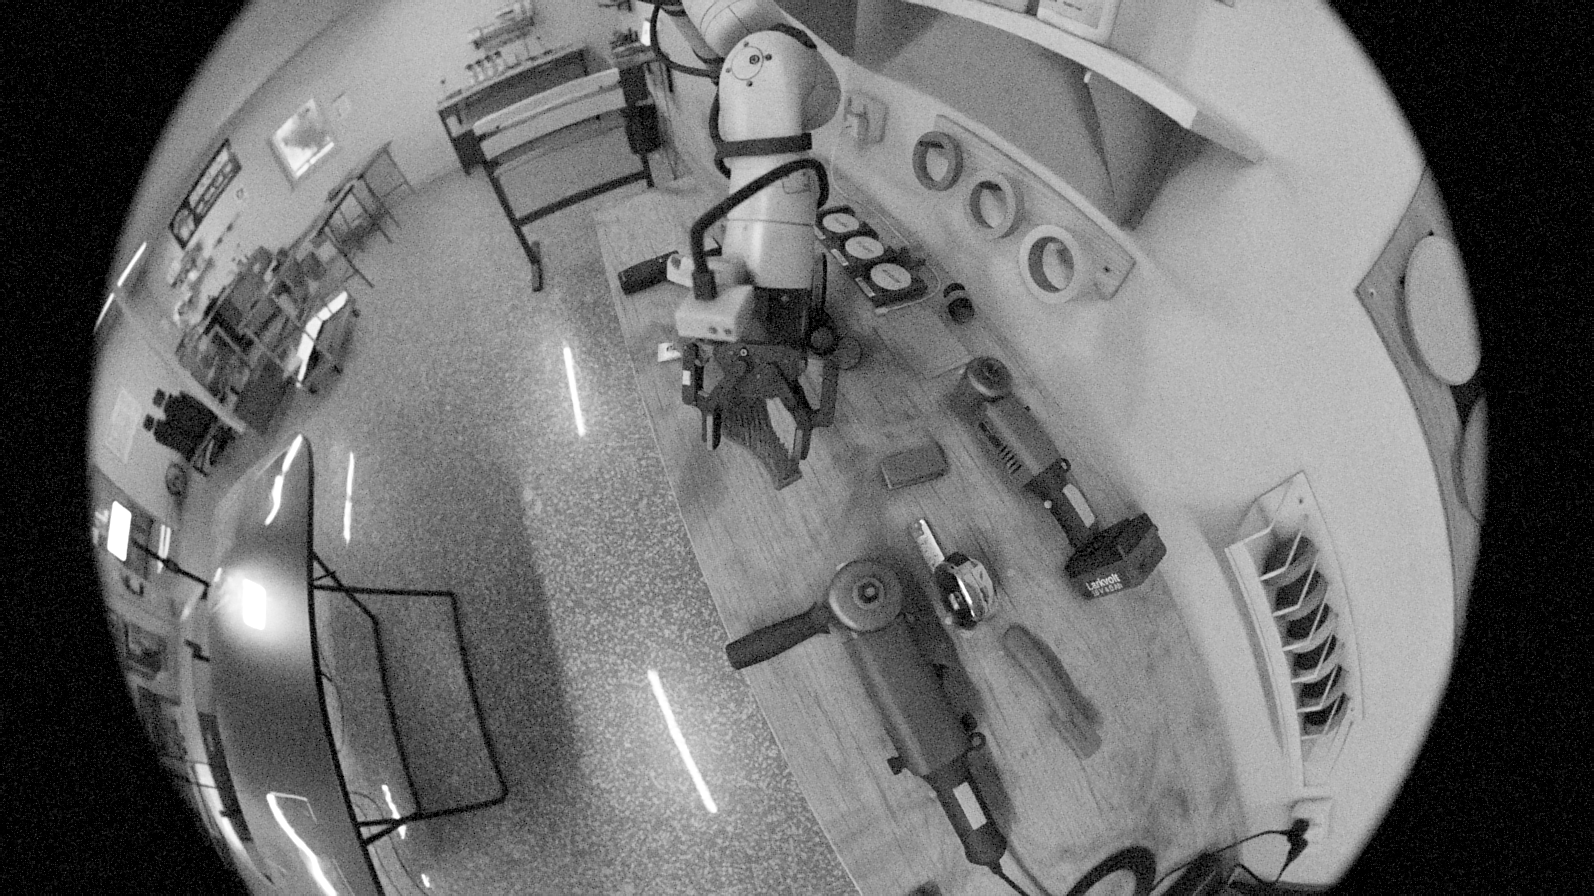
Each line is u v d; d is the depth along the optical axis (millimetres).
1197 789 296
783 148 250
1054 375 615
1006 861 312
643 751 1096
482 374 1780
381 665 1107
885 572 410
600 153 2864
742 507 535
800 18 555
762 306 290
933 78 524
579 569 1369
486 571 1349
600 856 897
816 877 895
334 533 1371
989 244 629
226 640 325
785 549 510
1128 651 425
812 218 297
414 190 3146
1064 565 489
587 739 1101
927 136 553
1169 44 173
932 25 445
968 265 704
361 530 1391
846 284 717
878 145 761
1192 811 279
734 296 229
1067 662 430
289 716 317
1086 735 344
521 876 800
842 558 504
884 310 679
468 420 1659
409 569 1328
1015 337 670
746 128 248
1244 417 306
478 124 1210
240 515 514
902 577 492
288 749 276
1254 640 309
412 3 1300
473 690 1124
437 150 2962
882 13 509
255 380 1504
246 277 1772
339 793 282
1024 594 475
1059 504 478
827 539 515
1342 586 165
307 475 581
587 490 1506
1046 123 400
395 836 738
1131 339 444
